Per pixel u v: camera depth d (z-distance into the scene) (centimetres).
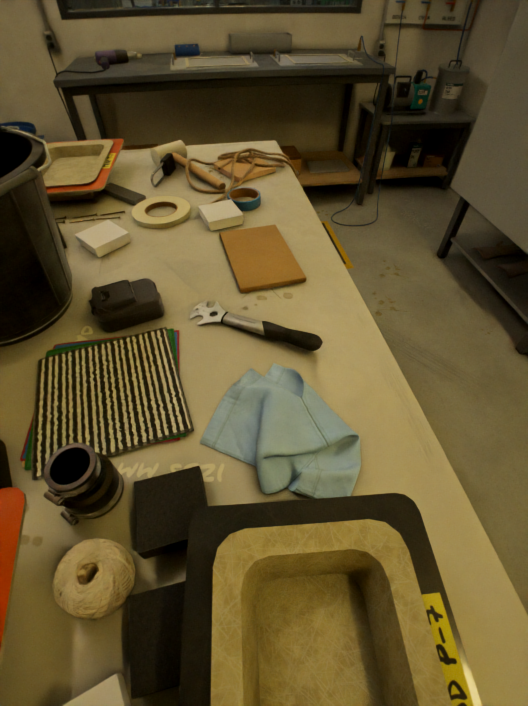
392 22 240.6
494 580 38.2
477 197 178.6
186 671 26.6
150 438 48.7
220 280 72.8
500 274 193.8
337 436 47.0
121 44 227.3
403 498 35.5
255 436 49.5
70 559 34.8
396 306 199.1
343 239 244.3
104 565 34.6
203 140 280.9
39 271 55.8
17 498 36.5
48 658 33.5
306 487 43.2
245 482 45.5
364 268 222.4
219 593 29.7
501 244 212.6
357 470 45.1
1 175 61.6
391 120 246.8
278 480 44.5
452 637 28.0
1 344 59.7
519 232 156.6
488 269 196.7
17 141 56.4
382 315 194.1
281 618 33.0
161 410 51.6
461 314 195.2
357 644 31.7
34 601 36.7
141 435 49.0
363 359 59.2
